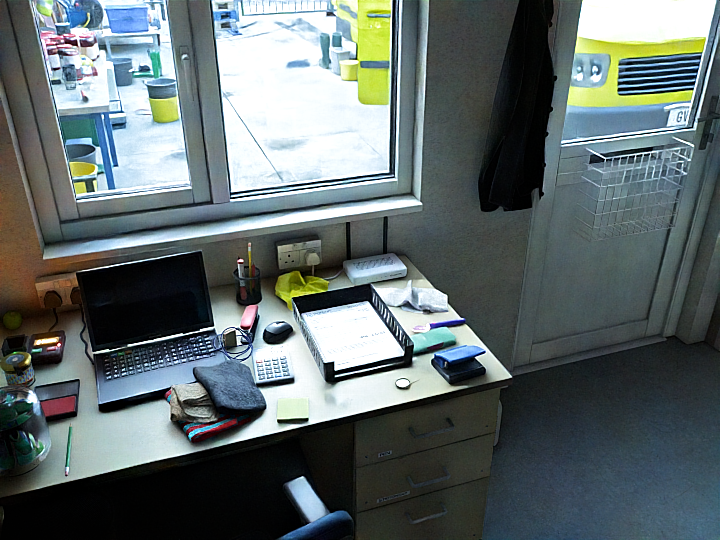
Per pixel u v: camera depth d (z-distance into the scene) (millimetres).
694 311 3076
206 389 1638
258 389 1727
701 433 2632
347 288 2056
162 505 2330
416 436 1749
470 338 1930
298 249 2193
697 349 3119
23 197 1877
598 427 2663
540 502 2335
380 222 2295
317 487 2367
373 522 1906
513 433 2635
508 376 1777
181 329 1913
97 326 1830
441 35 2059
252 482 2419
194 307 1916
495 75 2182
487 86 2191
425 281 2217
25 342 1835
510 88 2065
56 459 1521
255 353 1839
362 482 1816
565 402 2795
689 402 2793
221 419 1608
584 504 2327
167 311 1890
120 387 1713
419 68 2137
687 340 3146
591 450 2553
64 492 2015
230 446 1567
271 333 1908
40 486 1451
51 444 1563
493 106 2167
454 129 2224
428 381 1759
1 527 2243
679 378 2932
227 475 2449
